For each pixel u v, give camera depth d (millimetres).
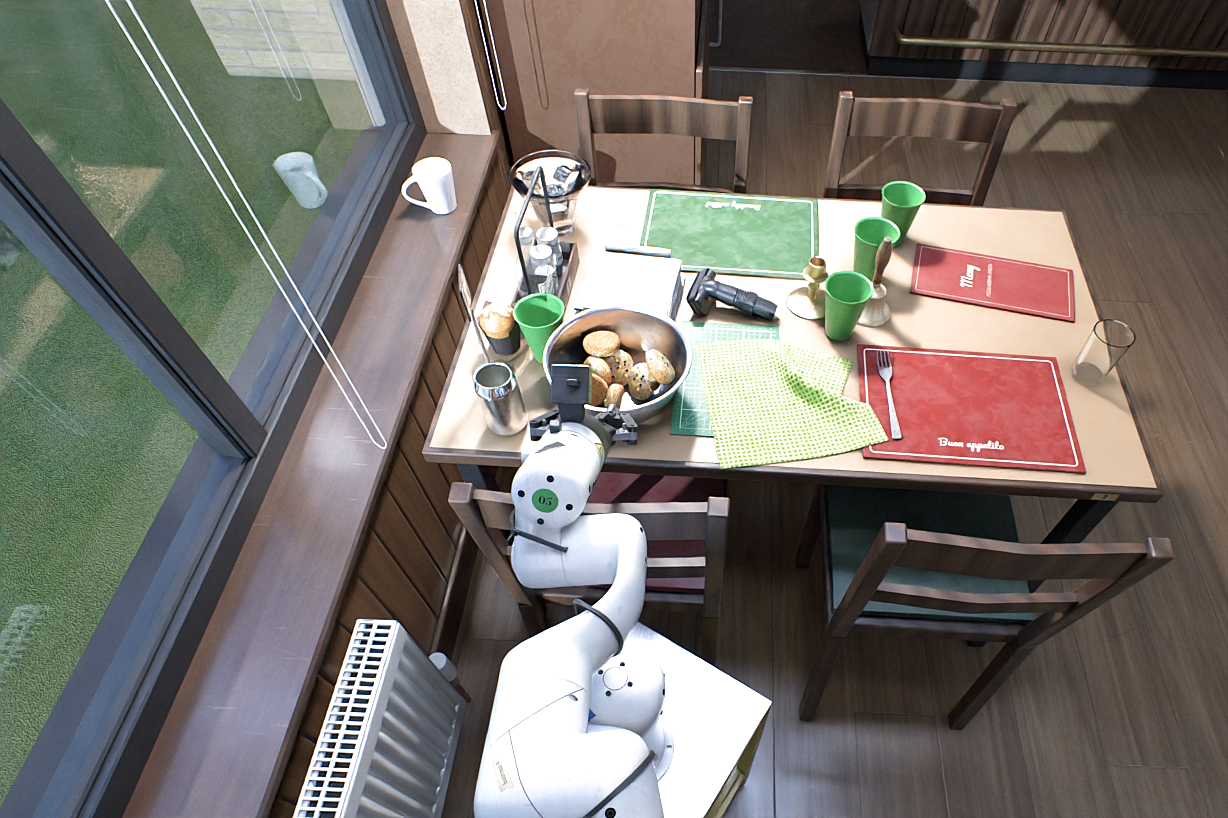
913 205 1408
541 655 624
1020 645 1316
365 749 1084
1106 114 3133
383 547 1374
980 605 1121
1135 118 3120
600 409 1081
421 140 1850
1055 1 2957
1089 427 1204
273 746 1032
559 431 766
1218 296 2504
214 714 1055
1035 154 2954
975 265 1417
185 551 1138
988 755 1638
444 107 1827
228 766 1016
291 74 3165
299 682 1084
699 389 1229
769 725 1664
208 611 1130
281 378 1329
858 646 1774
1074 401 1235
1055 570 984
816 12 3593
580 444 752
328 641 1142
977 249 1451
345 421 1357
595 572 726
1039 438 1183
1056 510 2005
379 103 1769
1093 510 1235
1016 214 1517
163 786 1000
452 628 1727
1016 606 1128
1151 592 1872
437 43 1698
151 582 1152
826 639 1352
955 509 1444
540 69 1832
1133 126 3085
